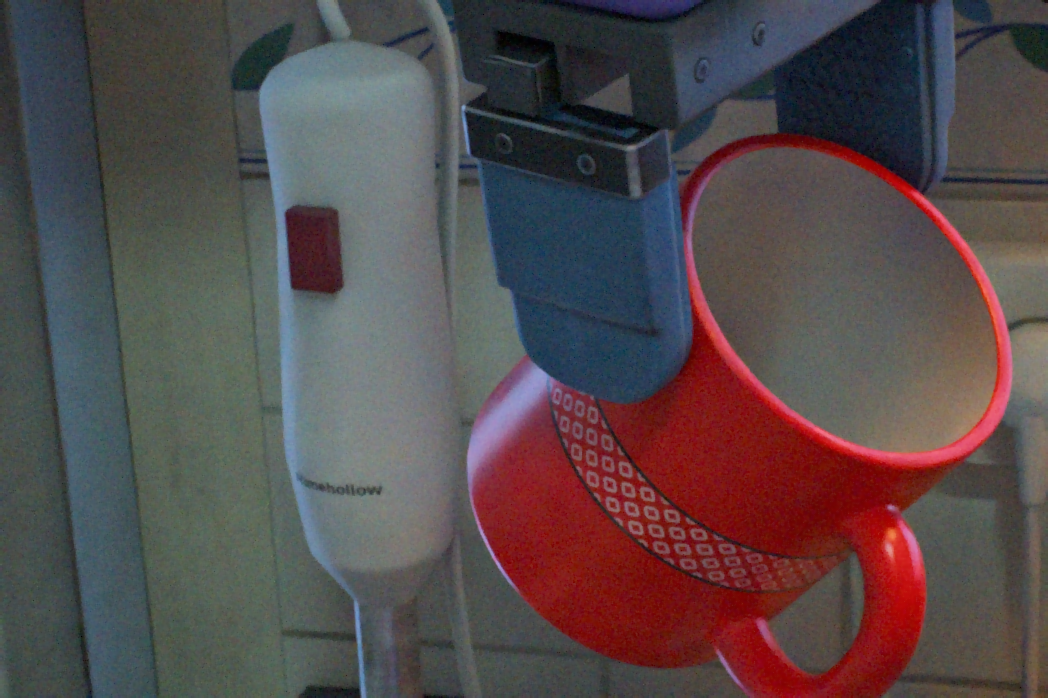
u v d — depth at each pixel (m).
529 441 0.559
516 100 0.489
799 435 0.508
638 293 0.492
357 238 0.814
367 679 0.886
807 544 0.537
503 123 0.493
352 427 0.832
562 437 0.549
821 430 0.509
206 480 1.121
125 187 1.082
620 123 0.484
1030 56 0.967
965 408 0.549
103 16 1.057
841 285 0.581
